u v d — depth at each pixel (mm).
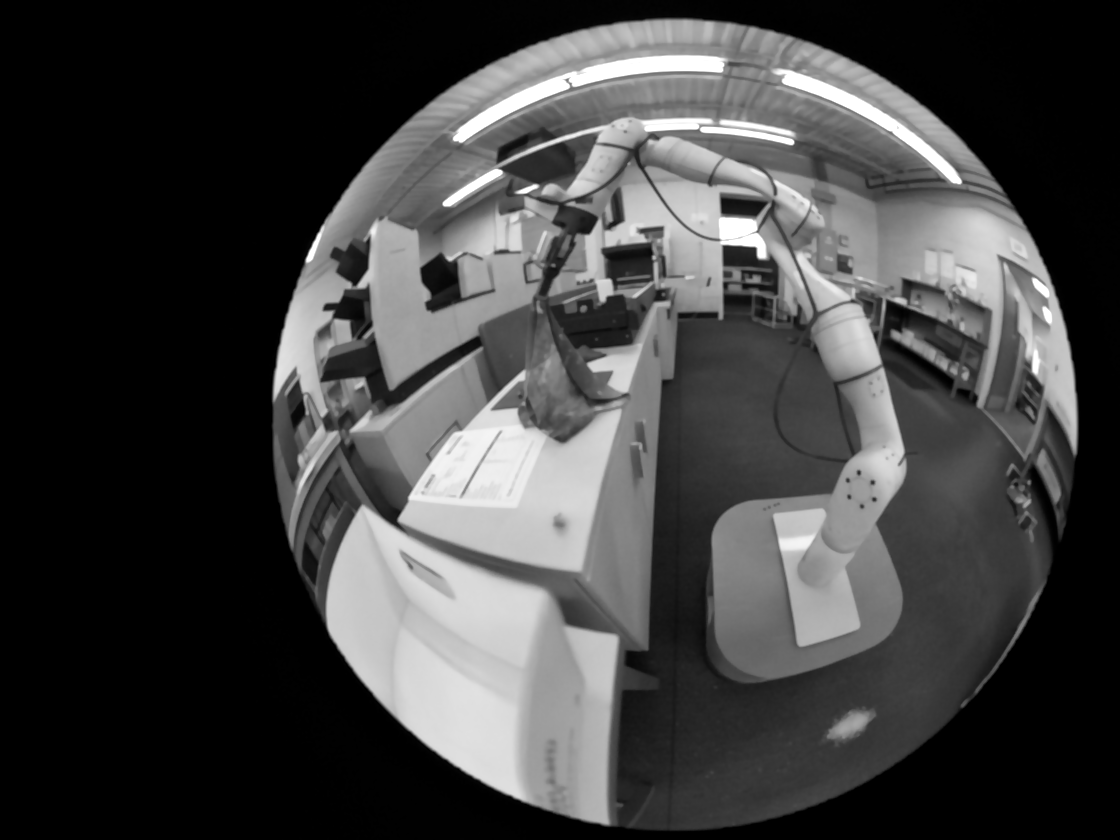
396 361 620
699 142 2370
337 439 241
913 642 349
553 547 251
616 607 329
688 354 2604
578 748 63
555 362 412
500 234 3125
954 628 265
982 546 465
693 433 1471
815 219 267
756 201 4324
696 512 1018
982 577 338
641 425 653
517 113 587
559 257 310
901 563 644
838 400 371
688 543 898
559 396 449
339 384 1192
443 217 2536
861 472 293
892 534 769
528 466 366
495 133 956
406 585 126
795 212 264
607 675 139
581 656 152
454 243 2995
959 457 1025
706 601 679
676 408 1709
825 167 2296
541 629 85
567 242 299
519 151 1319
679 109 1476
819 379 2044
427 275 859
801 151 2193
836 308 284
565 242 297
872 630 306
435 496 296
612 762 61
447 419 926
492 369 1231
